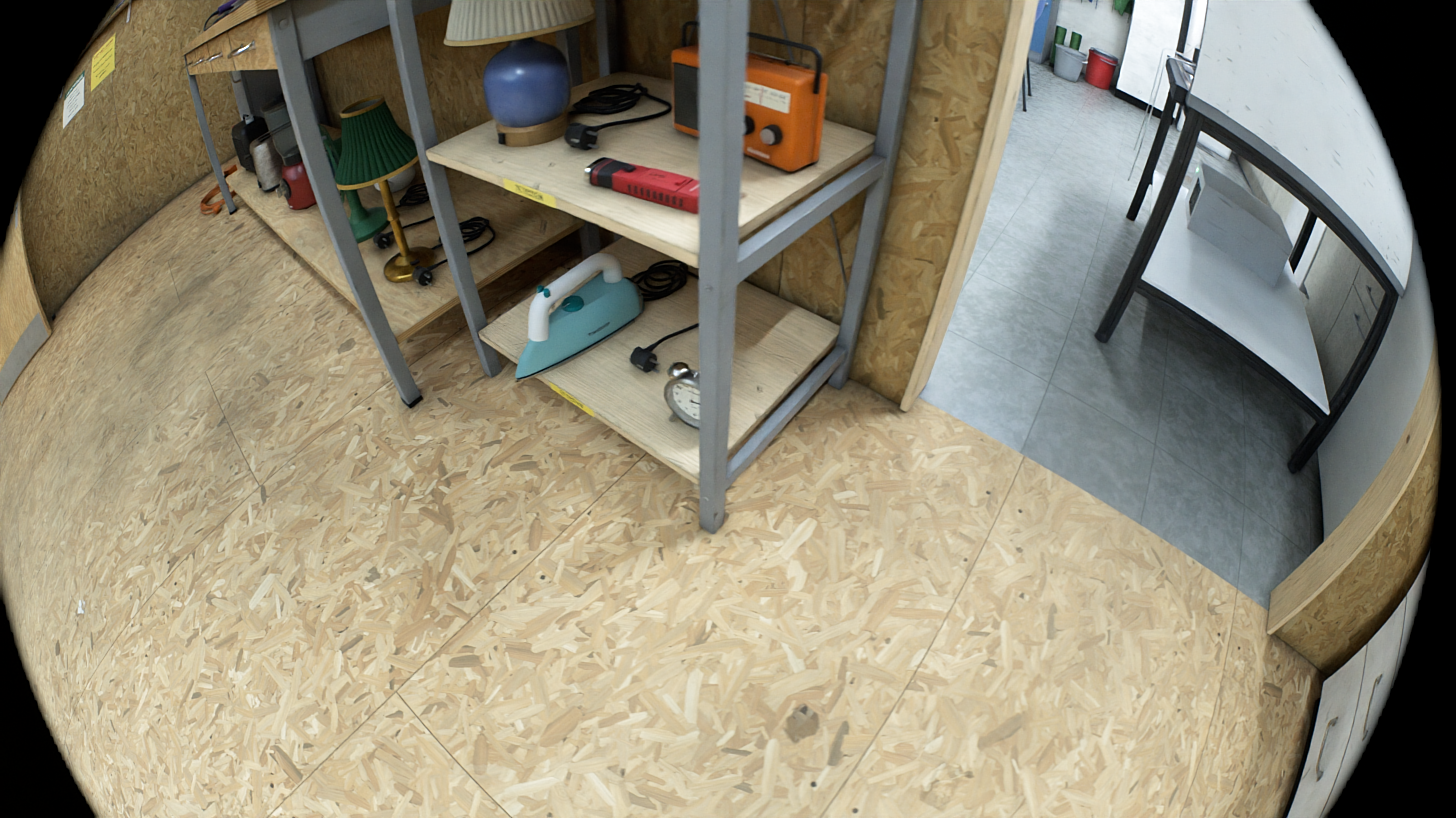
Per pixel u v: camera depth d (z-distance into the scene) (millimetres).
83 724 518
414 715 747
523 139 777
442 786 680
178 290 1532
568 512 993
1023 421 1136
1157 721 704
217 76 2042
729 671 818
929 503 1008
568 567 925
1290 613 699
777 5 773
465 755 716
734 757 734
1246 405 1183
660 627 862
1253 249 1196
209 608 811
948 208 833
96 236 1772
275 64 610
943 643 837
